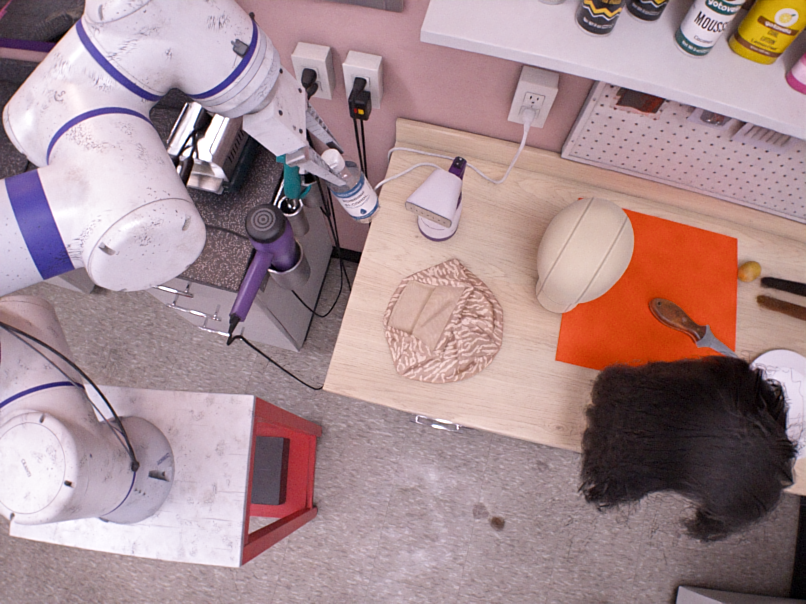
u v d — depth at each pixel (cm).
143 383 184.3
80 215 35.8
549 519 171.0
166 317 192.8
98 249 35.2
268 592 161.8
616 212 80.3
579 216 80.0
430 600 162.1
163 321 192.2
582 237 78.4
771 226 108.2
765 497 54.8
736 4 52.2
